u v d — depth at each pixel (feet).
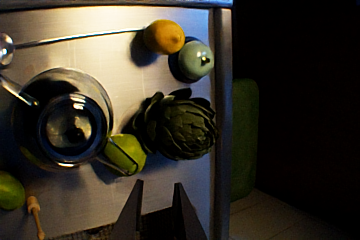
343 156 2.951
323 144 3.174
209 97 1.892
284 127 3.662
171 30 1.397
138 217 0.482
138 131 1.607
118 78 1.570
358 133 2.748
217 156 1.990
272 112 3.799
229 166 1.990
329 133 3.080
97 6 1.434
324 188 3.232
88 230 2.333
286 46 3.389
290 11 3.213
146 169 1.756
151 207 1.822
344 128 2.895
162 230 2.495
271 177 4.002
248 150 3.250
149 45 1.475
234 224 3.312
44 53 1.346
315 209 3.383
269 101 3.811
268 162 4.011
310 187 3.420
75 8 1.378
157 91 1.570
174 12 1.661
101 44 1.487
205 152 1.533
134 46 1.581
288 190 3.754
